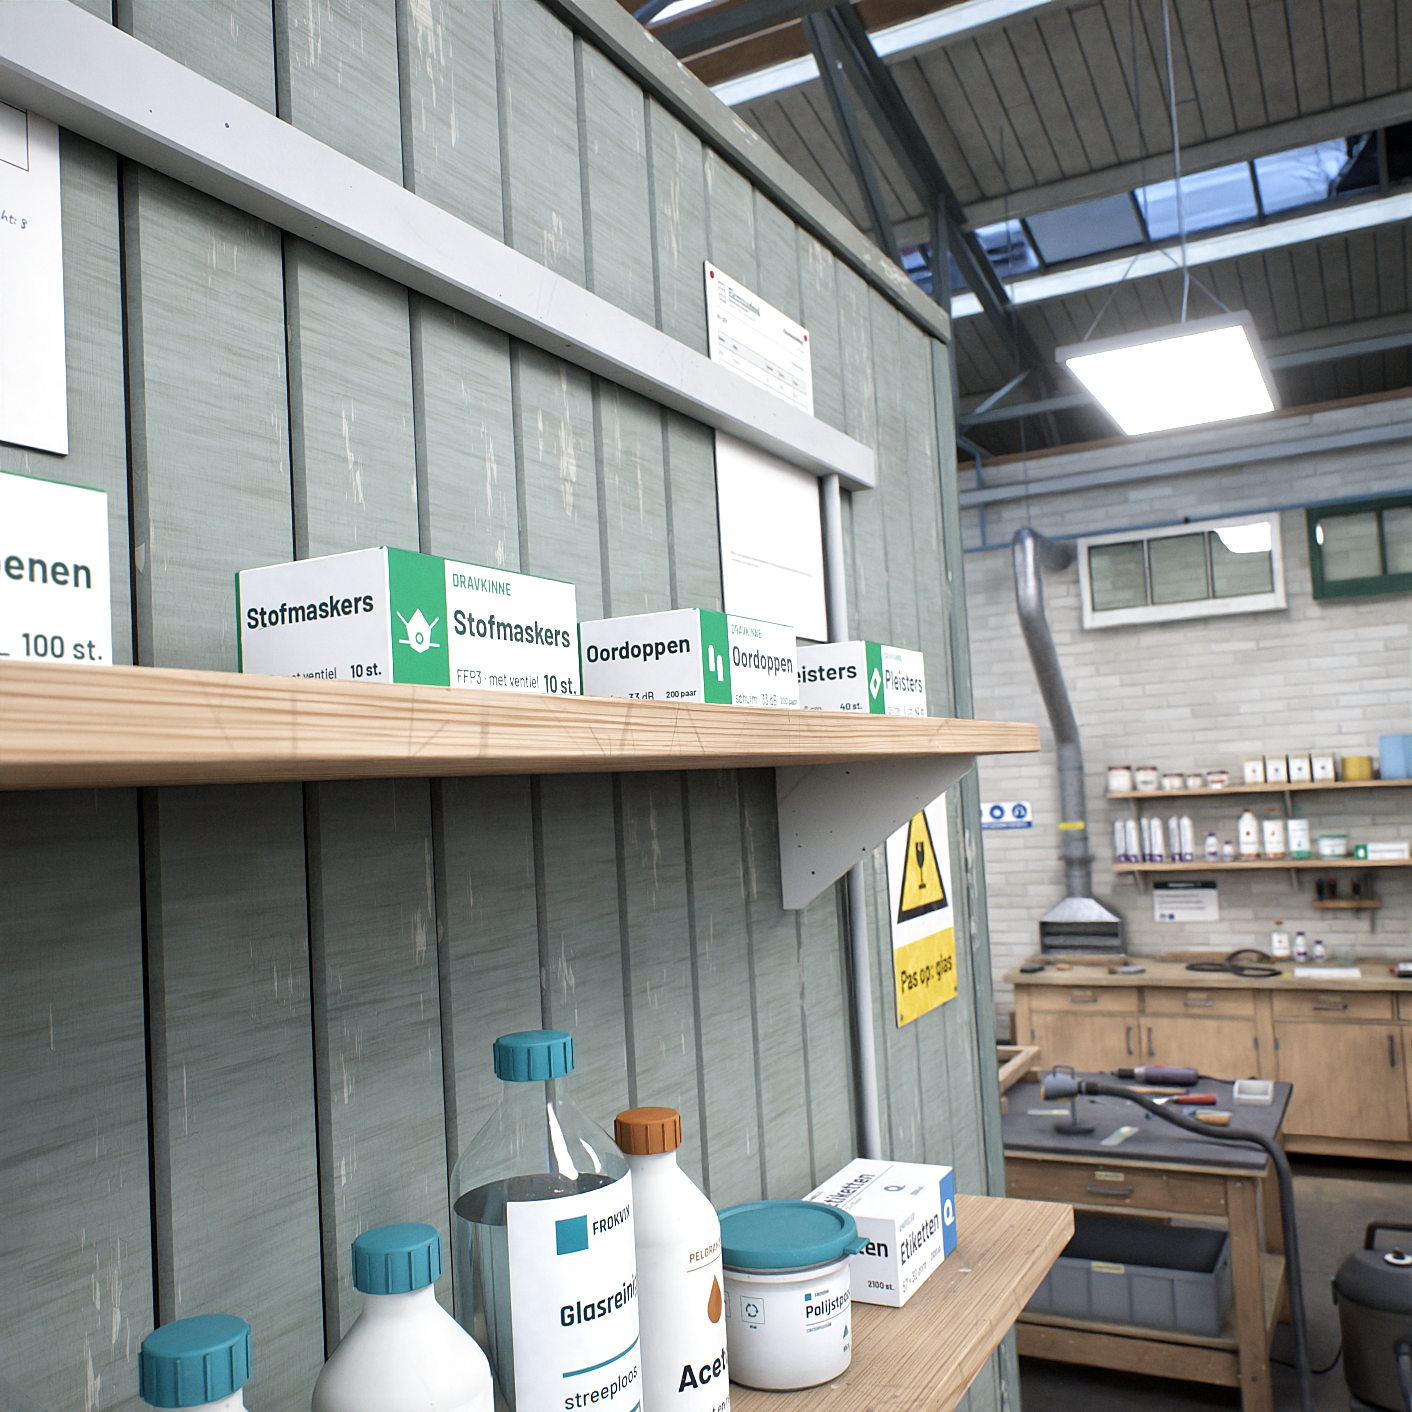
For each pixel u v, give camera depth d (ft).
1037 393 29.041
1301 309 26.763
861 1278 3.013
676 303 3.379
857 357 4.538
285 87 2.204
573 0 2.962
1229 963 20.775
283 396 2.136
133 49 1.818
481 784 2.517
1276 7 19.338
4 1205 1.619
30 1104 1.659
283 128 2.062
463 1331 1.761
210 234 2.027
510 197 2.759
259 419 2.087
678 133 3.464
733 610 3.514
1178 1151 12.288
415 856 2.333
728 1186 3.264
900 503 4.825
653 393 3.165
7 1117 1.631
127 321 1.898
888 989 4.336
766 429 3.604
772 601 3.739
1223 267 25.530
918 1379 2.616
